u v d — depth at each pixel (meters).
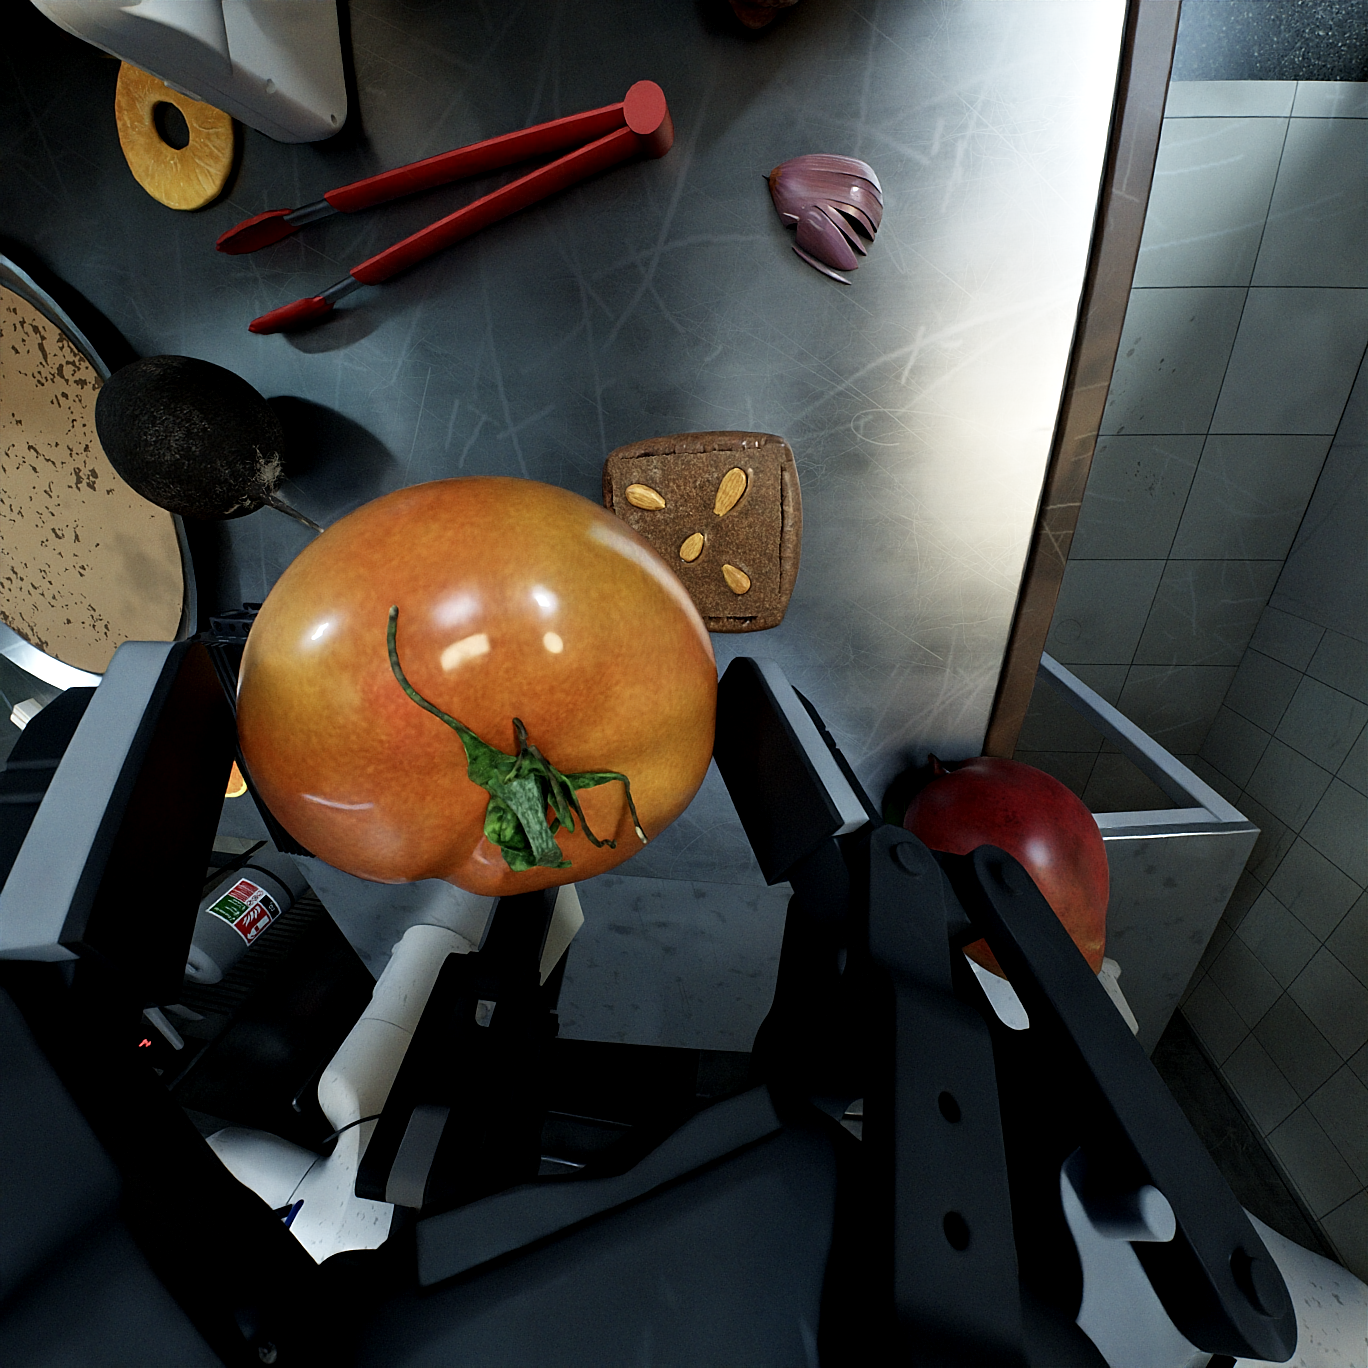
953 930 0.074
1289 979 0.941
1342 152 0.696
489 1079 0.127
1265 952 1.000
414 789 0.067
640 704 0.074
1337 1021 0.839
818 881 0.078
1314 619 0.926
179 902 0.053
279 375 0.281
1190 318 0.841
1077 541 1.042
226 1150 0.490
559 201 0.226
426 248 0.231
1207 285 0.815
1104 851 0.256
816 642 0.306
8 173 0.248
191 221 0.250
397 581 0.059
